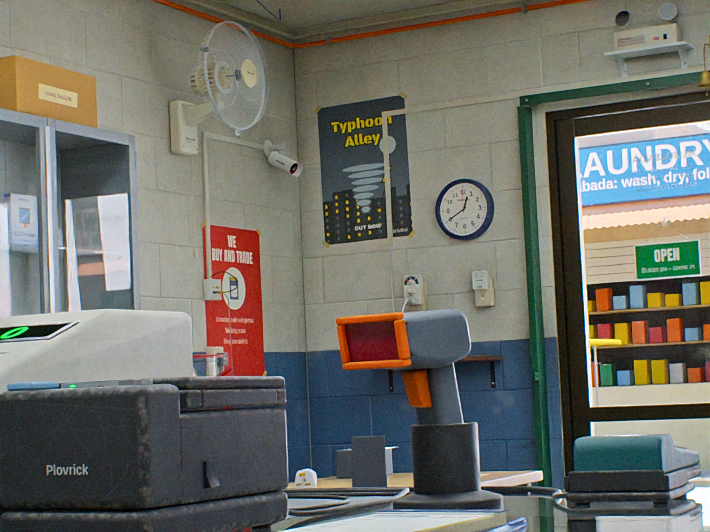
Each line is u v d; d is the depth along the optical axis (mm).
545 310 6042
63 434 1125
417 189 6332
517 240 6112
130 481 1093
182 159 5823
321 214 6543
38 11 5126
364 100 6470
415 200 6336
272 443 1236
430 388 1354
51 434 1131
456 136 6259
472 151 6222
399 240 6360
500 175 6159
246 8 6222
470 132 6230
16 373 1228
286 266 6452
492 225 6165
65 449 1124
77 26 5310
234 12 6179
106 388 1112
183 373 1436
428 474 1348
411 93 6366
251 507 1202
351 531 1071
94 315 1332
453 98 6274
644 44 5798
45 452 1133
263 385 1232
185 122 5760
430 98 6324
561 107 6049
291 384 6414
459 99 6262
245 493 1199
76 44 5297
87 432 1114
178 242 5756
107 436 1105
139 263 5526
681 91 5821
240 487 1191
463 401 6188
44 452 1133
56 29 5205
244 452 1200
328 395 6486
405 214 6351
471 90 6237
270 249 6347
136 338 1374
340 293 6480
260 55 6396
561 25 6065
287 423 6360
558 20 6072
